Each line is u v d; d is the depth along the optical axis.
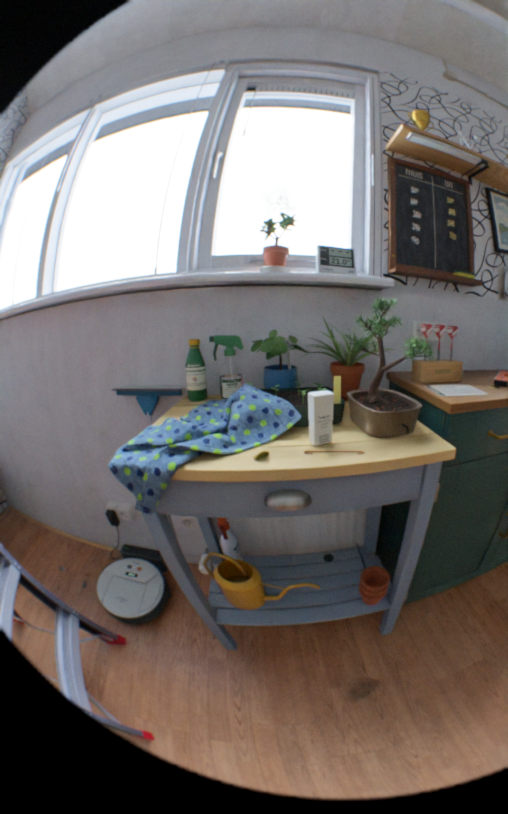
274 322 0.757
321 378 0.823
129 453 0.335
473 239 0.858
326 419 0.453
